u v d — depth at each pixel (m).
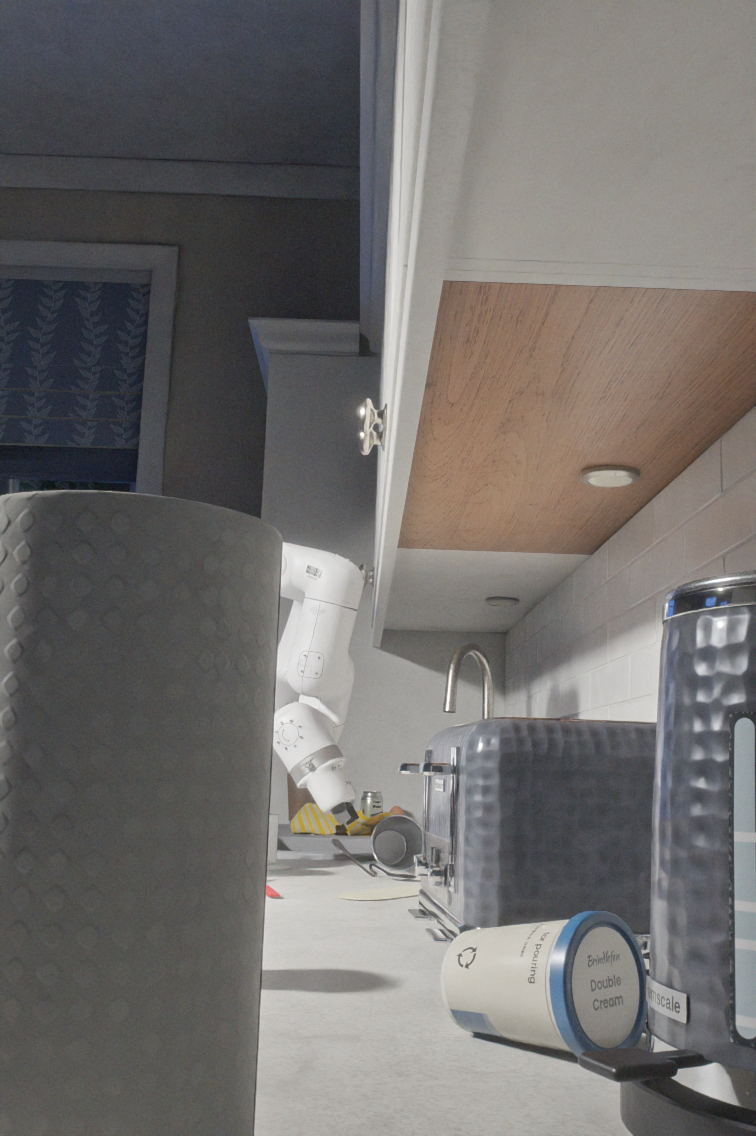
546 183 0.654
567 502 1.417
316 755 1.530
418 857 0.983
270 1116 0.465
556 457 1.217
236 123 3.438
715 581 0.467
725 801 0.440
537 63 0.543
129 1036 0.325
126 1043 0.324
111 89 3.285
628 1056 0.420
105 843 0.331
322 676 1.548
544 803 0.812
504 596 2.187
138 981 0.328
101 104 3.362
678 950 0.451
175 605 0.351
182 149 3.594
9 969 0.325
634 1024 0.581
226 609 0.364
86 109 3.390
